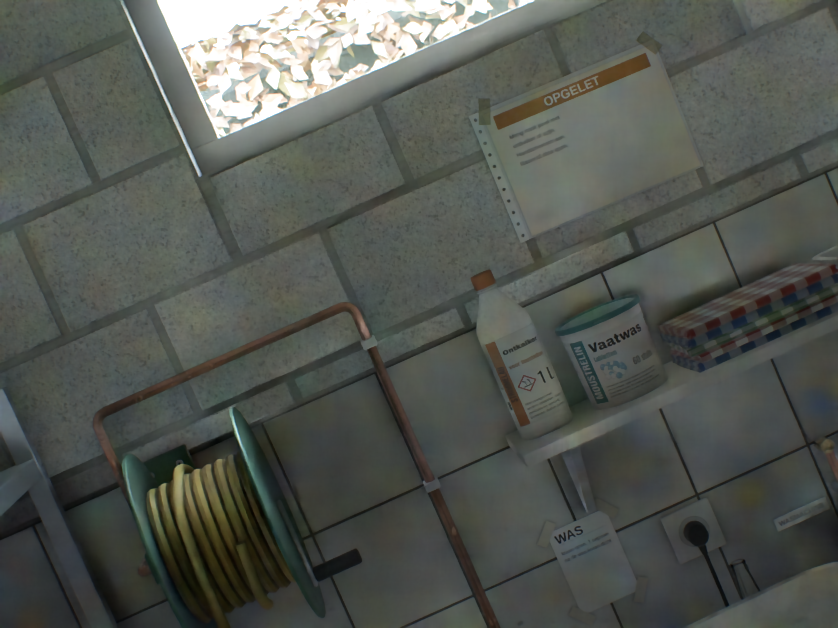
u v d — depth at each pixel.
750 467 2.628
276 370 2.579
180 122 2.645
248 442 2.370
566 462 2.579
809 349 2.622
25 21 2.524
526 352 2.452
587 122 2.580
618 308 2.417
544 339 2.596
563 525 2.616
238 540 2.284
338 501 2.593
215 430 2.579
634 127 2.585
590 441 2.610
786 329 2.416
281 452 2.583
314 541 2.596
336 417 2.584
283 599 2.597
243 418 2.452
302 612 2.600
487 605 2.578
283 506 2.391
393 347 2.588
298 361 2.580
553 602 2.623
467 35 2.664
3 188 2.538
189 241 2.559
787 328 2.416
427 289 2.586
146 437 2.576
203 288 2.564
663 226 2.601
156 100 2.544
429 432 2.595
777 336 2.417
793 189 2.605
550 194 2.583
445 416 2.595
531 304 2.592
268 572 2.314
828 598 2.432
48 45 2.529
